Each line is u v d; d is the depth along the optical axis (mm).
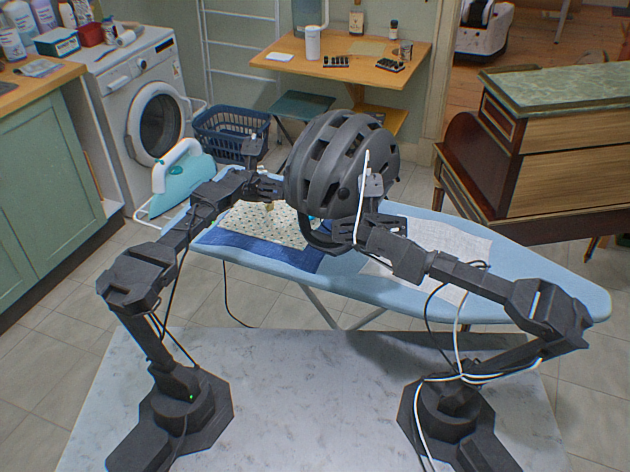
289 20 2980
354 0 2712
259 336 1298
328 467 1042
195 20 3229
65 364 2098
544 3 5412
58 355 2132
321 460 1053
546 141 1424
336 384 1189
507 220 1584
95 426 1117
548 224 1642
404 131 3130
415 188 3007
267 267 1261
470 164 1703
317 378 1202
